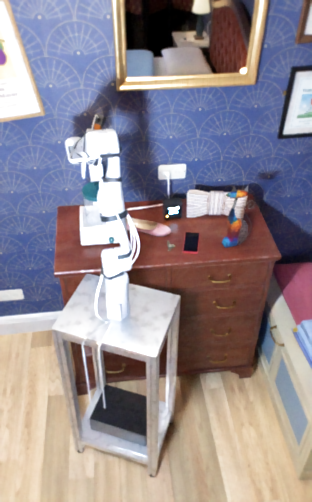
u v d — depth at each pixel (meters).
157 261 2.199
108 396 2.510
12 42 1.969
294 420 2.466
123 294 1.855
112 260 1.738
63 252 2.238
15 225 2.586
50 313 3.060
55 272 2.138
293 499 2.405
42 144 2.297
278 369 2.633
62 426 2.659
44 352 3.019
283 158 2.519
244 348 2.716
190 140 2.379
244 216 2.460
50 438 2.610
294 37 2.125
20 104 2.131
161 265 2.183
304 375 2.329
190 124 2.323
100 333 1.888
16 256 2.727
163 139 2.357
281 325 2.555
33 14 1.940
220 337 2.624
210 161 2.473
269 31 2.094
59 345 1.977
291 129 2.402
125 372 2.725
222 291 2.381
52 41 2.010
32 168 2.374
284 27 2.092
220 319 2.523
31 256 2.741
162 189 2.549
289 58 2.181
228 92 2.244
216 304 2.408
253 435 2.634
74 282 2.214
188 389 2.832
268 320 2.712
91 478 2.459
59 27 1.979
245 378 2.894
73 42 2.021
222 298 2.416
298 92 2.279
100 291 2.057
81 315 1.956
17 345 3.058
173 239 2.318
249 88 2.245
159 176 2.486
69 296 2.270
